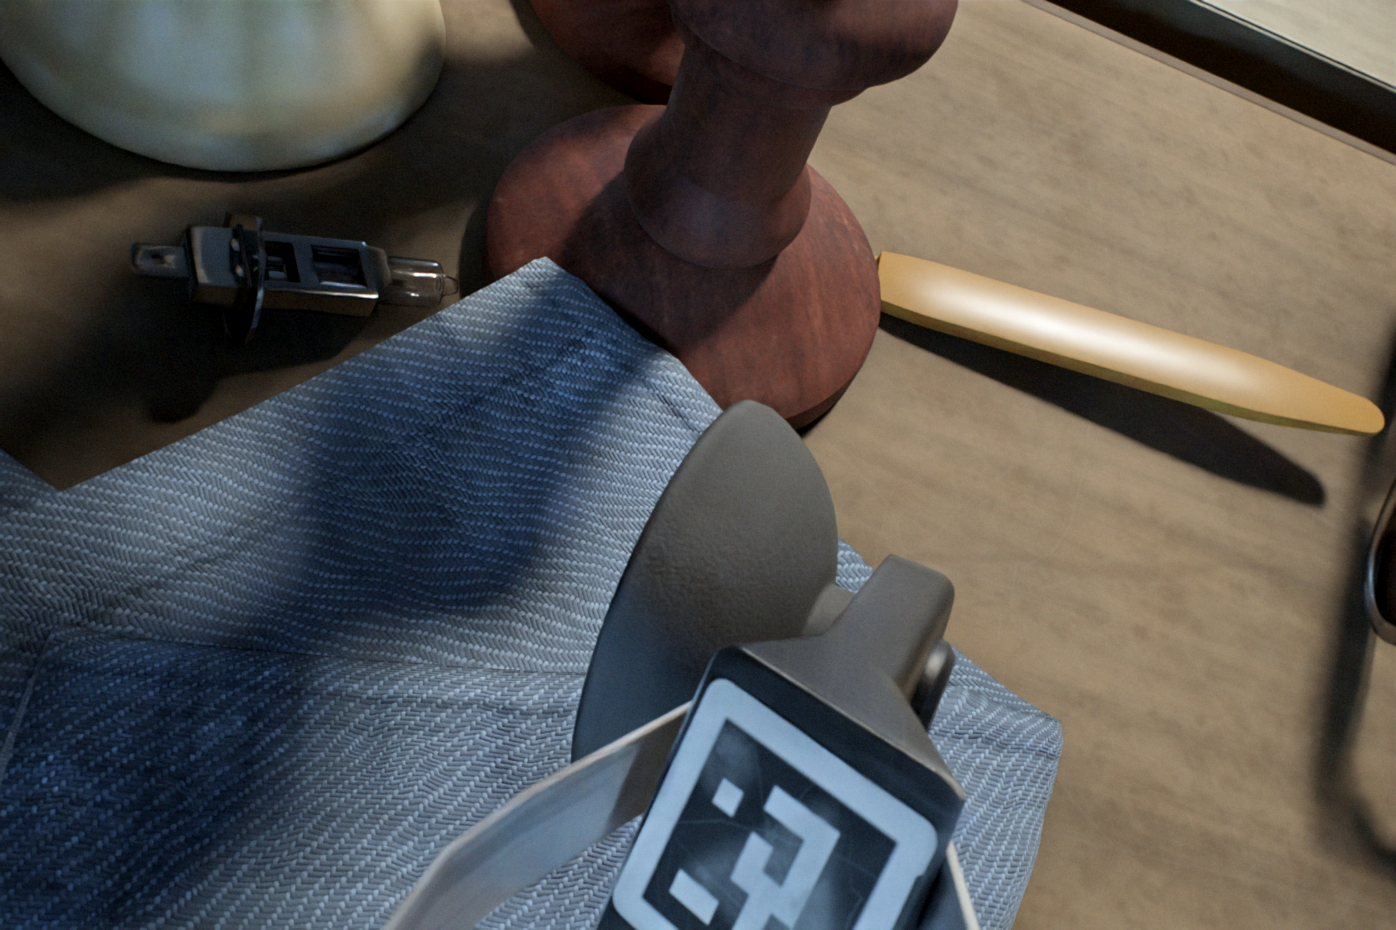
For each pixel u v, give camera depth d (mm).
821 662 81
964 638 210
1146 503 237
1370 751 222
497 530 190
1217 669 222
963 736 170
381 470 189
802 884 75
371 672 169
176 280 202
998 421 237
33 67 209
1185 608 227
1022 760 173
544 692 170
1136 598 225
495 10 256
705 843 79
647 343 205
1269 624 230
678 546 95
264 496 182
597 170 217
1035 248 266
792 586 100
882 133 271
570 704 169
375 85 224
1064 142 288
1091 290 264
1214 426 253
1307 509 249
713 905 79
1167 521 236
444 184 228
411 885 155
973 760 169
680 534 95
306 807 158
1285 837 208
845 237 232
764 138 184
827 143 264
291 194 217
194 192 212
